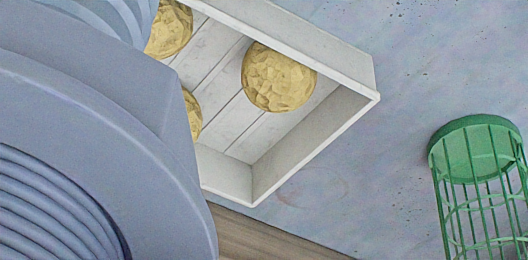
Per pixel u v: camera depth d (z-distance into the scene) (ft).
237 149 2.267
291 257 2.527
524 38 1.961
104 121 0.290
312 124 2.112
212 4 1.738
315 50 1.872
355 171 2.356
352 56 1.953
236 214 2.492
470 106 2.147
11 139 0.300
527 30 1.942
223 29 1.933
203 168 2.198
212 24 1.915
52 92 0.282
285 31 1.843
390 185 2.407
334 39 1.948
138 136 0.299
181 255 0.340
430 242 2.638
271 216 2.526
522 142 2.197
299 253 2.558
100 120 0.290
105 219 0.332
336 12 1.905
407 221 2.547
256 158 2.297
